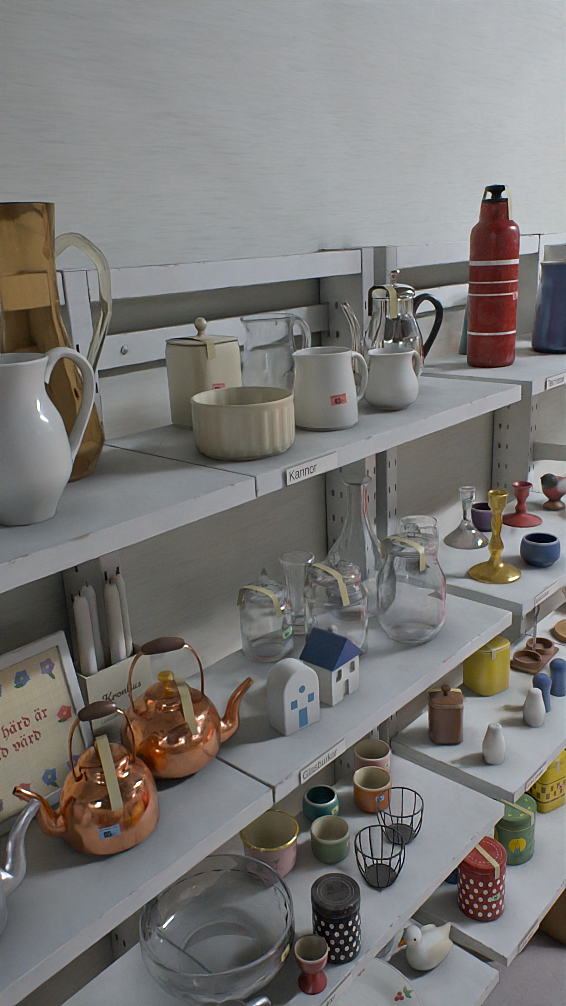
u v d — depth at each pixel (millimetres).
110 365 1148
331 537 1613
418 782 1609
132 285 1061
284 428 946
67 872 883
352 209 1508
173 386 1101
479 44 1715
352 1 1413
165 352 1102
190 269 1127
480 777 1616
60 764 995
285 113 1342
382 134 1534
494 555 1553
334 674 1150
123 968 1236
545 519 1848
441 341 1810
